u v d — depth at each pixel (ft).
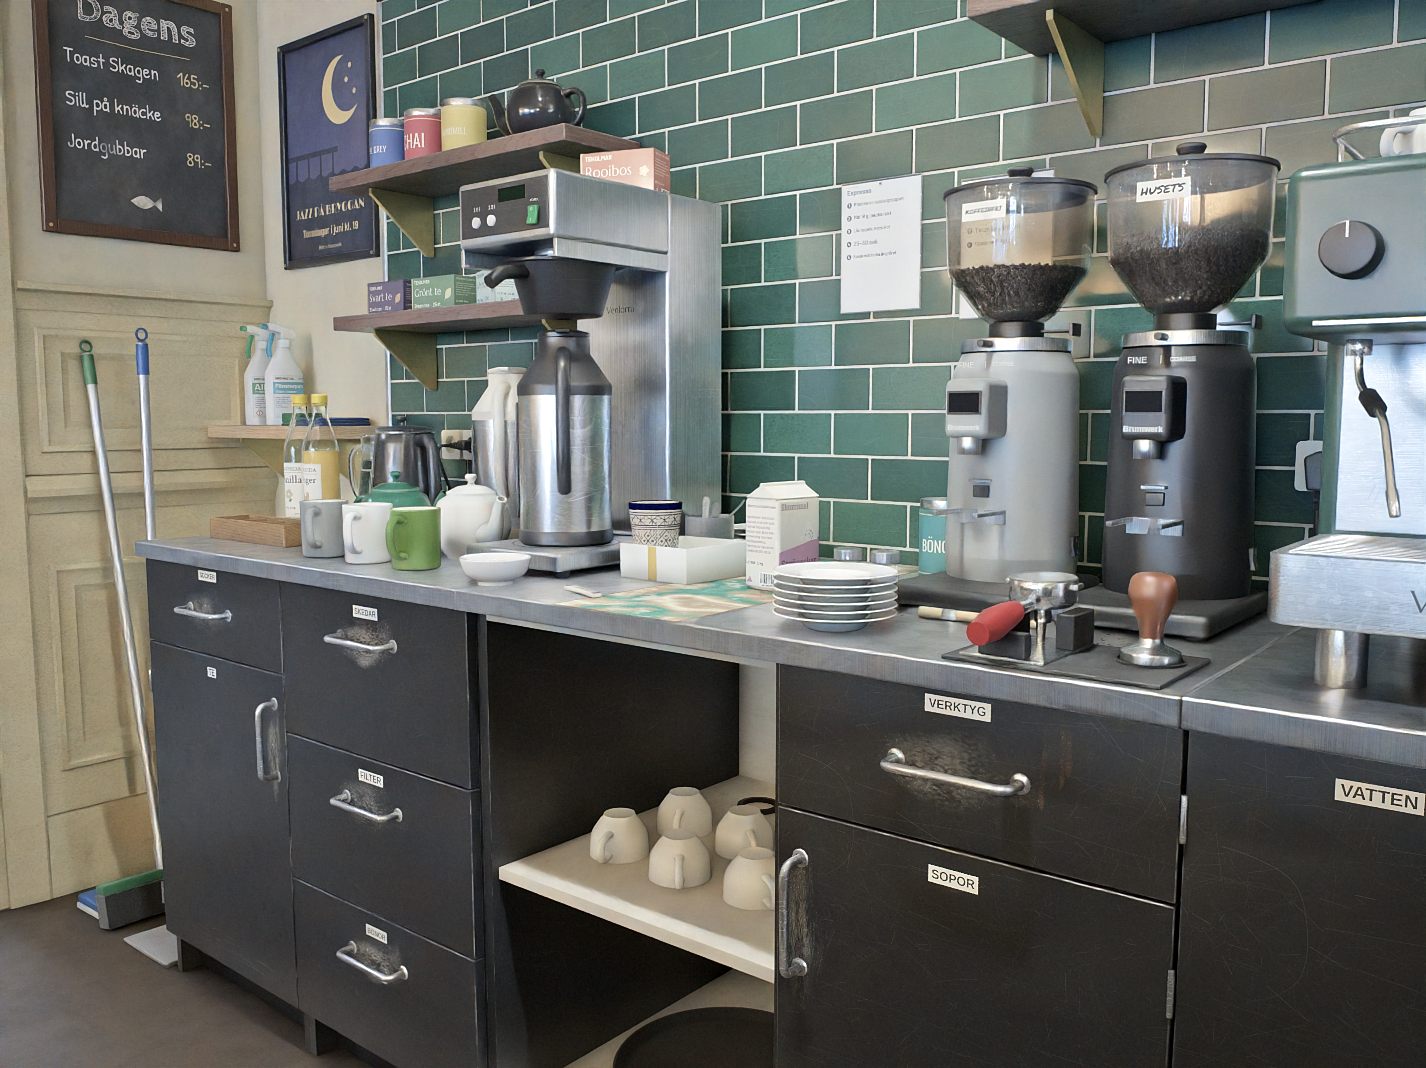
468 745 5.537
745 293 6.825
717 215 6.415
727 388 6.970
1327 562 3.264
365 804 6.134
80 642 9.115
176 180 9.452
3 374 8.526
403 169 7.714
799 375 6.631
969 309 5.916
